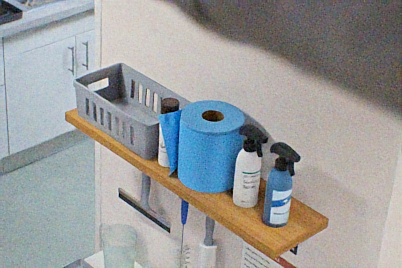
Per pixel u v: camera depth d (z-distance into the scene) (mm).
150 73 2949
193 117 2616
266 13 662
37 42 5038
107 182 3330
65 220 5027
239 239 2898
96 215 3454
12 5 4946
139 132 2742
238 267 2947
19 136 5226
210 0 713
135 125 2735
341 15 613
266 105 2618
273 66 2549
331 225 2587
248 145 2521
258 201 2634
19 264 4714
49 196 5196
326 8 620
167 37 2832
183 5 738
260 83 2607
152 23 2861
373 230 2479
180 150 2654
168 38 2830
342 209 2536
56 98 5297
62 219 5033
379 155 2380
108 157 3274
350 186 2488
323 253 2646
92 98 2850
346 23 613
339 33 622
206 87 2777
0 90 5002
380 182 2407
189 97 2849
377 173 2405
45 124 5321
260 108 2639
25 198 5170
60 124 5400
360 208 2487
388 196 2403
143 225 3255
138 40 2938
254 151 2535
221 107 2669
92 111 2886
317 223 2565
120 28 2985
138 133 2748
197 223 3026
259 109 2644
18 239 4876
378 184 2414
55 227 4973
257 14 675
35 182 5298
